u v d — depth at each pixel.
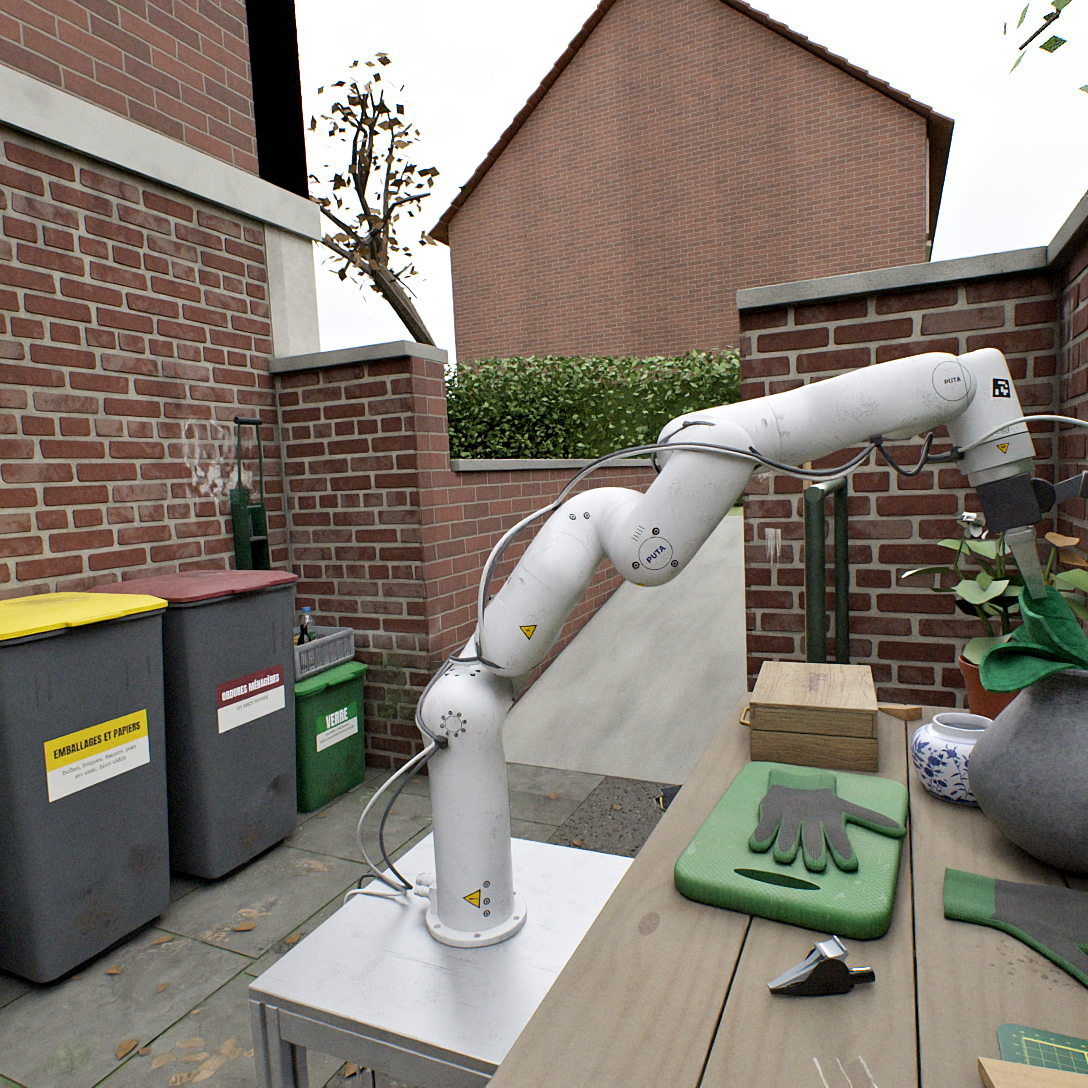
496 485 3.548
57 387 2.393
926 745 1.019
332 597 3.229
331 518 3.185
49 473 2.366
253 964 1.943
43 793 1.813
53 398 2.378
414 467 2.975
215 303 2.947
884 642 2.311
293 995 0.812
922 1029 0.611
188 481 2.834
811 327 2.306
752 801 0.978
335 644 2.981
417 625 3.050
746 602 2.481
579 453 8.353
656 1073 0.579
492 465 3.472
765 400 0.842
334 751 2.922
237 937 2.057
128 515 2.609
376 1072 1.566
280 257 3.255
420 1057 0.744
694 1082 0.570
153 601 2.058
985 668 0.824
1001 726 0.858
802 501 2.368
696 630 4.257
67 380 2.421
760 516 2.429
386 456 3.028
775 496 2.405
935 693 2.265
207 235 2.912
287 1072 0.833
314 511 3.220
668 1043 0.609
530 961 0.850
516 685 0.987
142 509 2.658
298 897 2.243
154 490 2.700
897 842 0.859
